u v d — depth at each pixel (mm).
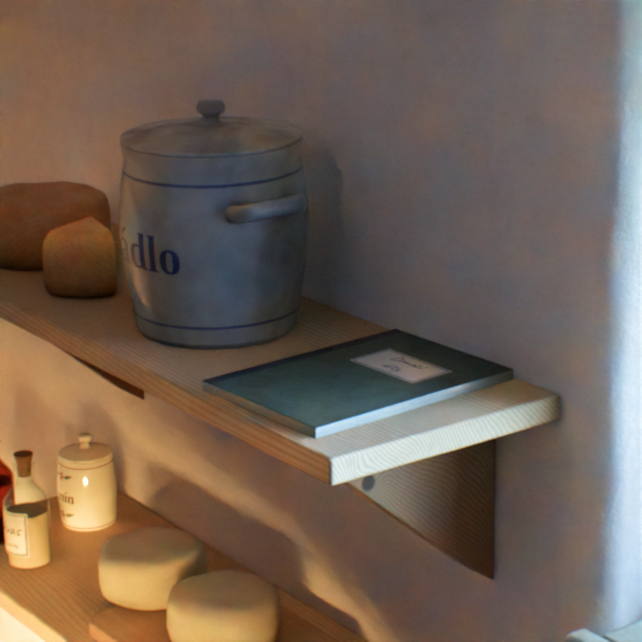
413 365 1574
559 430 1543
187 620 1741
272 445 1461
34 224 1879
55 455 2323
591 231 1469
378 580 1797
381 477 1539
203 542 2049
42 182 2000
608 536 1532
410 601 1760
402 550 1755
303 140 1766
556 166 1488
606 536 1532
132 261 1654
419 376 1547
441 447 1462
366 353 1606
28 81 2200
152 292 1647
